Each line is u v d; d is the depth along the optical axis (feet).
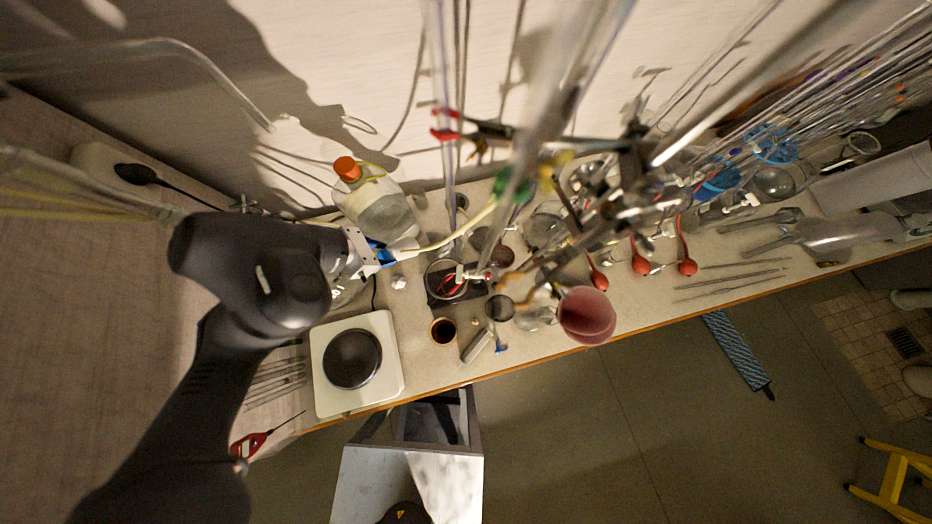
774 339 4.763
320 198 2.389
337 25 1.149
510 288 2.332
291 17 1.081
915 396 4.491
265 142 1.642
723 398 4.440
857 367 4.625
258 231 0.815
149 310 1.246
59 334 0.950
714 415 4.356
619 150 0.593
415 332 2.200
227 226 0.743
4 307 0.850
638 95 2.163
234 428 1.506
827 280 5.138
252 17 1.048
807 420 4.350
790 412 4.385
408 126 1.827
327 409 1.833
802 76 2.542
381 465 1.955
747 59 2.087
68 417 0.921
